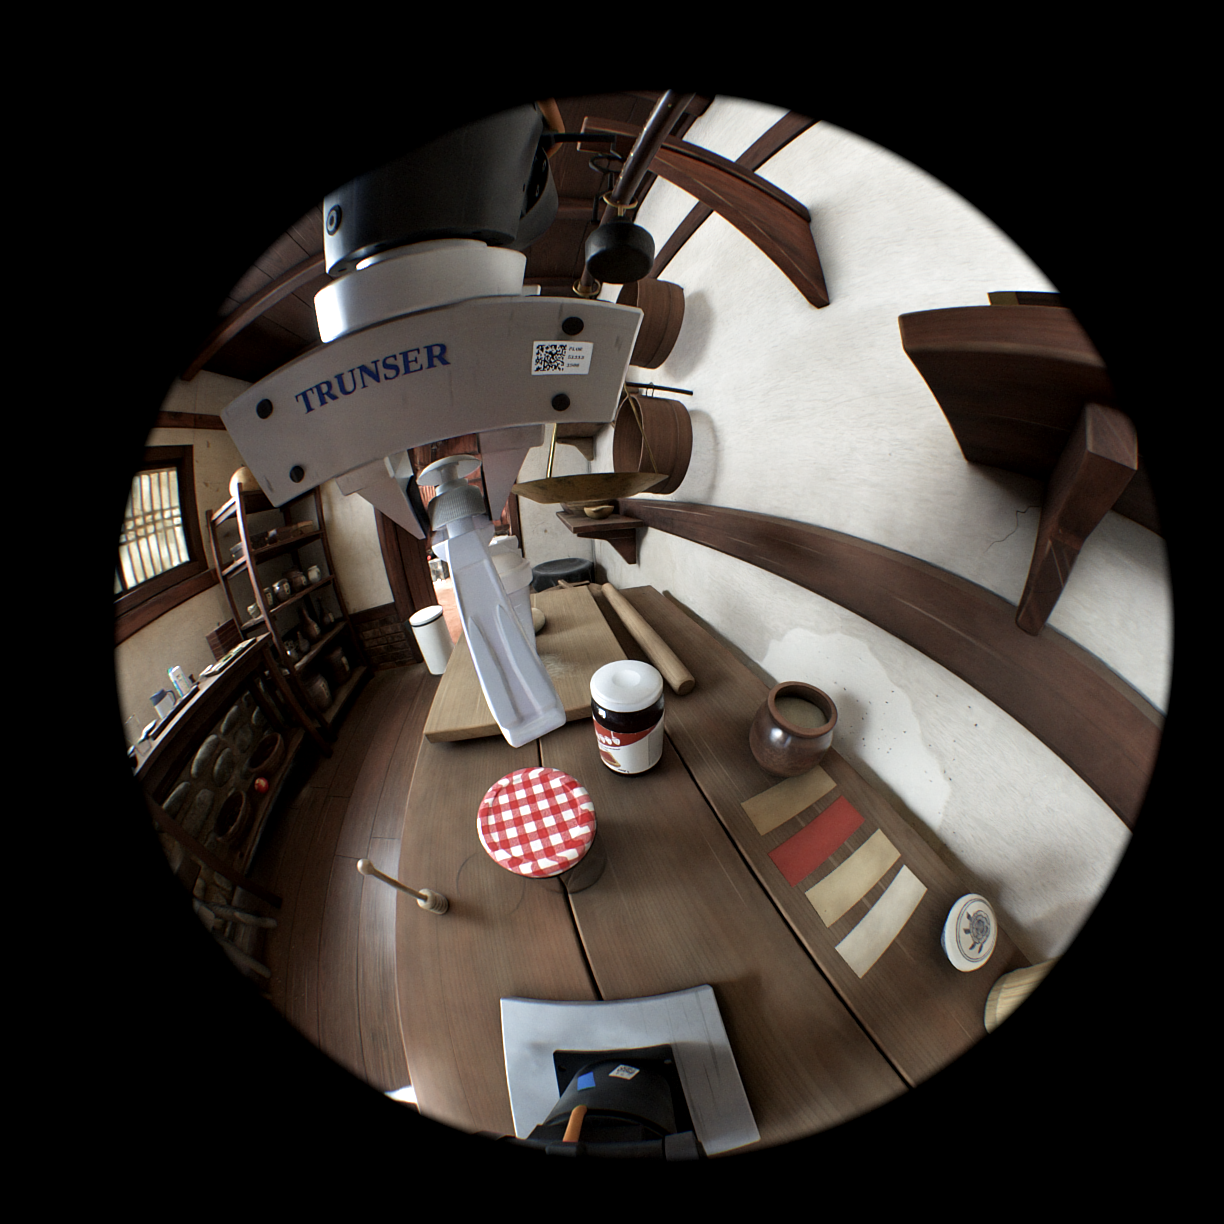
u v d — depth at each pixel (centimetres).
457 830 19.6
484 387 5.1
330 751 78.5
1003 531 8.7
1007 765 8.0
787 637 41.8
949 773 14.9
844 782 23.9
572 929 13.0
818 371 21.3
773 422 32.5
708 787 26.7
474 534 10.8
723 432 44.1
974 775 11.6
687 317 38.2
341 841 44.0
